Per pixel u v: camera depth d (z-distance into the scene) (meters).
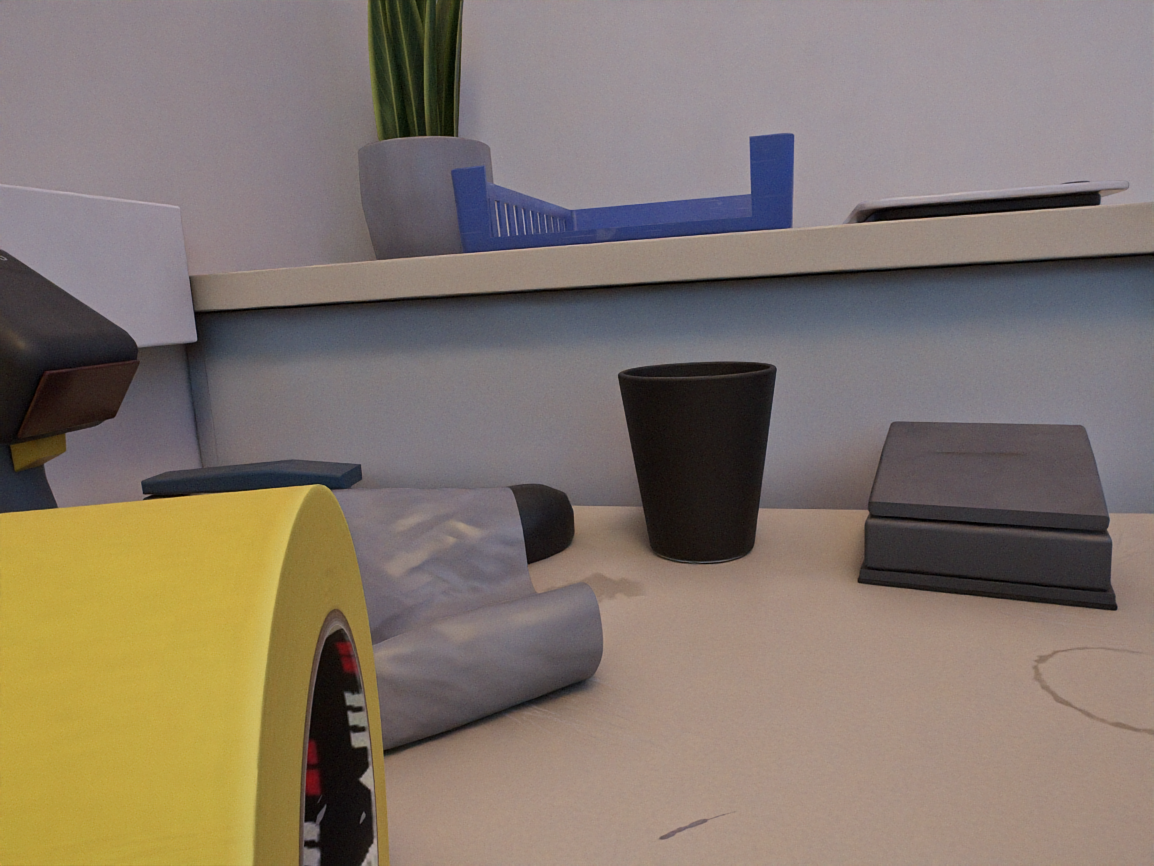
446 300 0.623
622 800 0.240
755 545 0.471
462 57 0.998
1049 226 0.479
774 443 0.575
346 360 0.656
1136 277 0.497
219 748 0.082
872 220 0.574
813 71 0.895
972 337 0.528
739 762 0.256
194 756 0.081
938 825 0.220
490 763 0.263
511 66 0.984
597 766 0.258
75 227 0.537
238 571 0.099
